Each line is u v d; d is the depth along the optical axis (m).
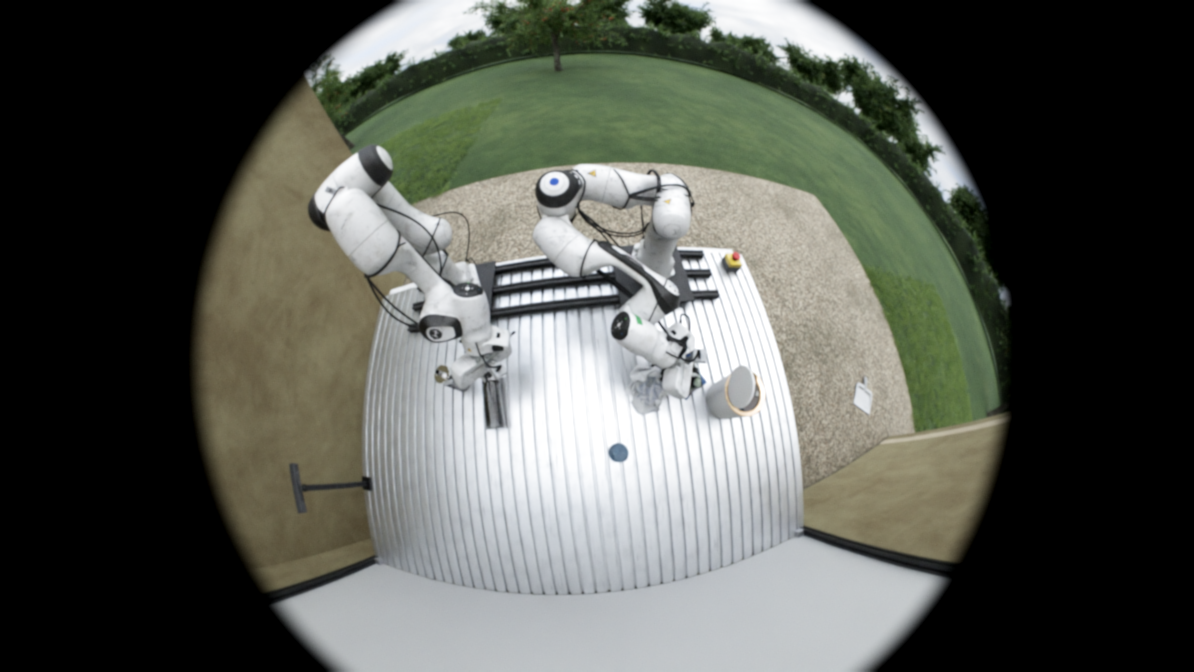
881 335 1.784
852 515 0.706
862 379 1.609
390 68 8.308
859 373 1.628
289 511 0.451
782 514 0.671
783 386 0.827
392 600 0.367
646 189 0.546
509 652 0.301
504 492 0.710
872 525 0.532
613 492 0.719
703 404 0.808
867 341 1.749
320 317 0.924
